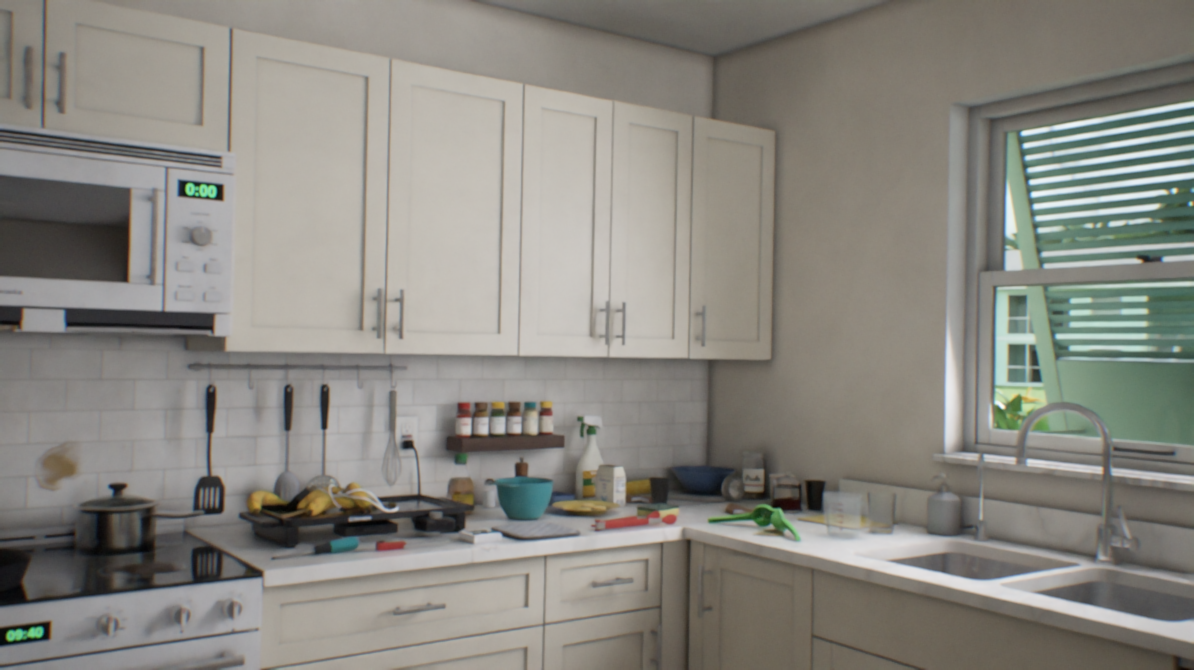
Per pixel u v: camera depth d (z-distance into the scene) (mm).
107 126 2401
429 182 2863
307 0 2998
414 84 2831
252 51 2587
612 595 2854
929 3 3119
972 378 3060
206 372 2828
